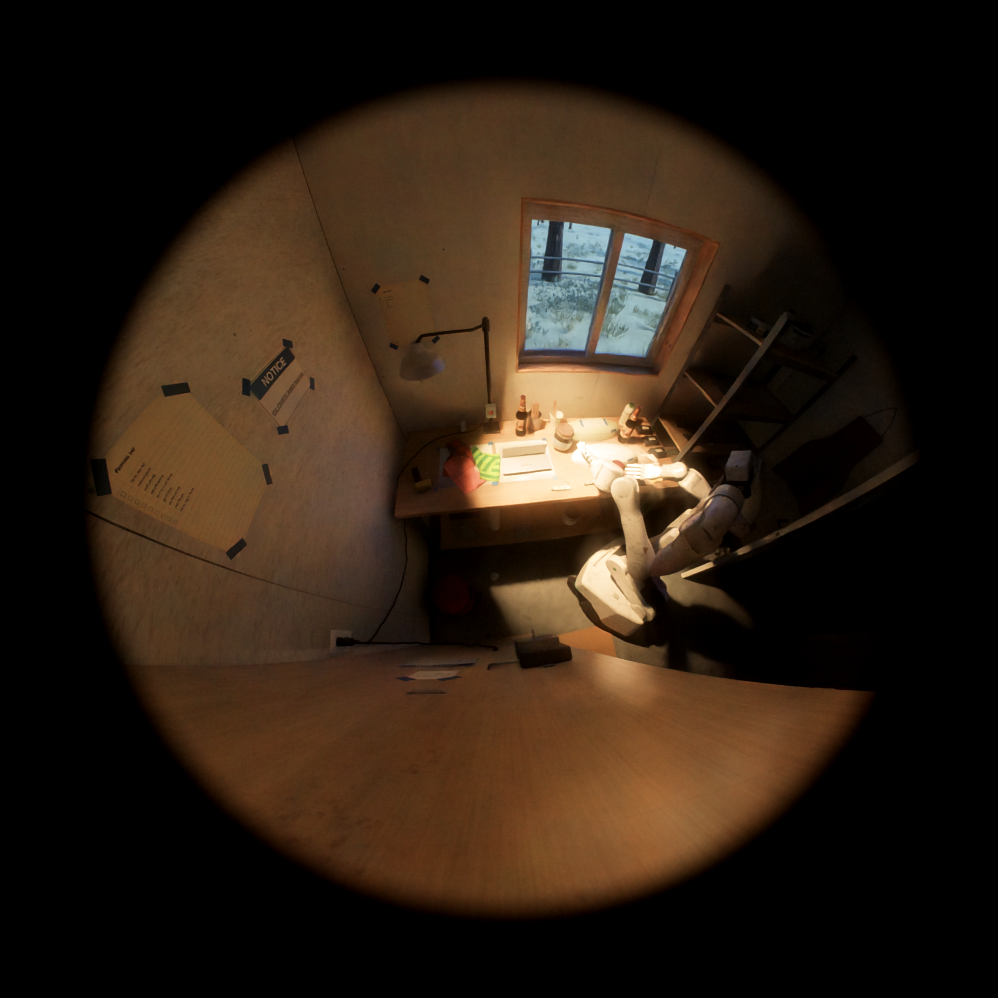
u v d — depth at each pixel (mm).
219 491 298
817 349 703
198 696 111
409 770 90
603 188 469
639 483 1206
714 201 431
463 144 352
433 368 895
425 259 656
